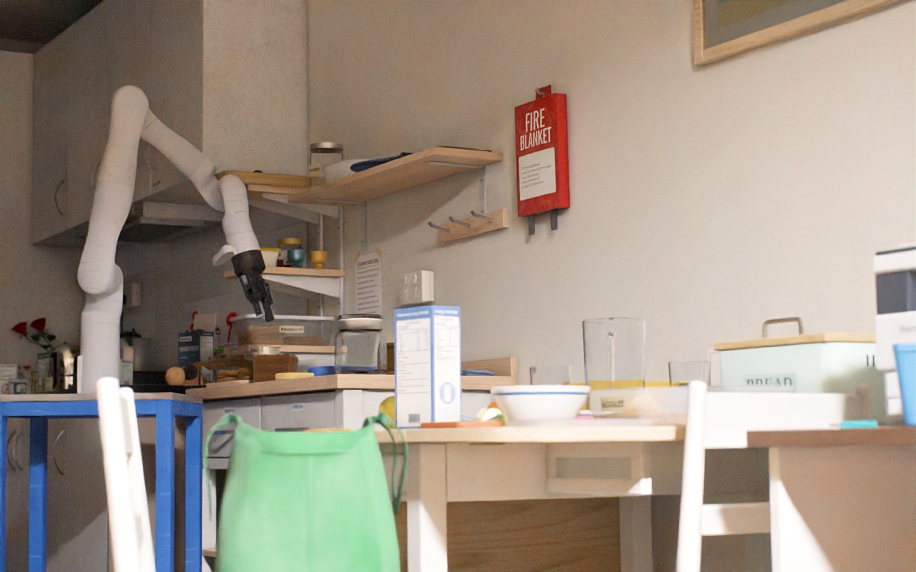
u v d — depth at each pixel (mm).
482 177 3830
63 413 3710
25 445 5045
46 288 6044
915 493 2170
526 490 2544
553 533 3103
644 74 3296
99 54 5389
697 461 2182
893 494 2151
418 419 2566
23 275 6006
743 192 3016
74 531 4577
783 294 2910
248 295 3880
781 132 2930
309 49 4714
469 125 3899
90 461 4473
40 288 6033
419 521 2452
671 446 2690
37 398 3715
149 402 3702
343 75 4511
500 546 3042
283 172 4652
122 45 5184
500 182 3767
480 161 3766
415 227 4117
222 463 4050
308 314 4655
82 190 5500
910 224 2650
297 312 4703
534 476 2553
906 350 1935
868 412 2355
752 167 2996
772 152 2950
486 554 3026
